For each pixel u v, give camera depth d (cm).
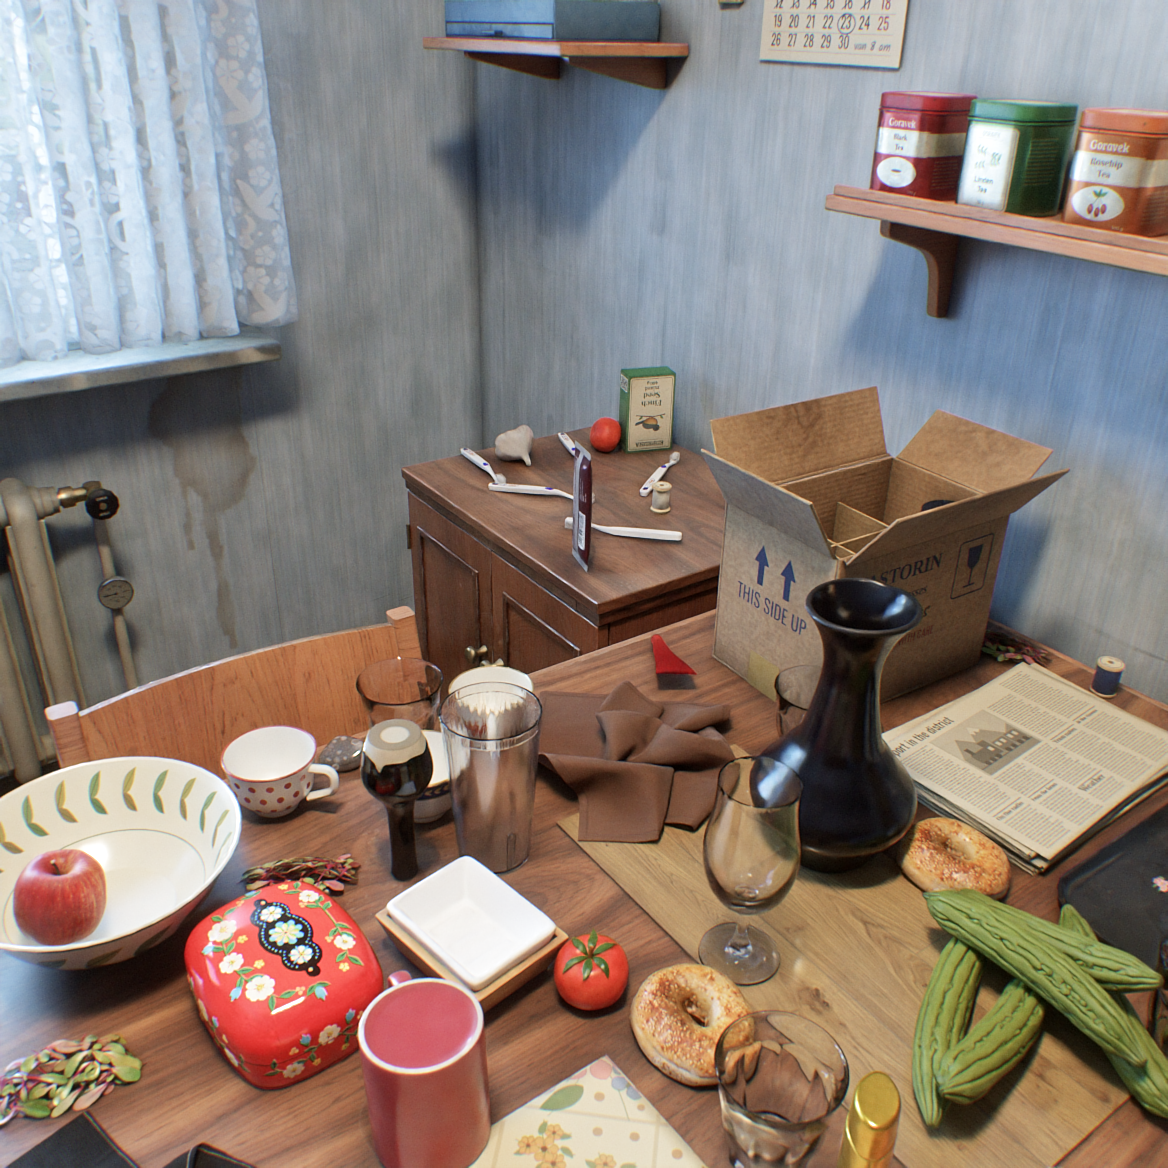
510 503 161.3
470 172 220.5
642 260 184.2
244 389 211.0
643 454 180.5
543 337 216.0
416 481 169.6
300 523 229.6
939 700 121.9
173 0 156.2
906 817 93.0
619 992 81.7
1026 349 128.8
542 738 113.8
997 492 106.3
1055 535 132.0
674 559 145.6
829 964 86.9
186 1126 73.2
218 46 184.3
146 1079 76.4
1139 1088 74.5
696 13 159.1
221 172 192.8
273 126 194.8
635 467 175.2
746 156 158.3
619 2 157.4
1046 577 134.5
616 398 200.7
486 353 236.6
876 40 134.2
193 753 109.2
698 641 132.6
